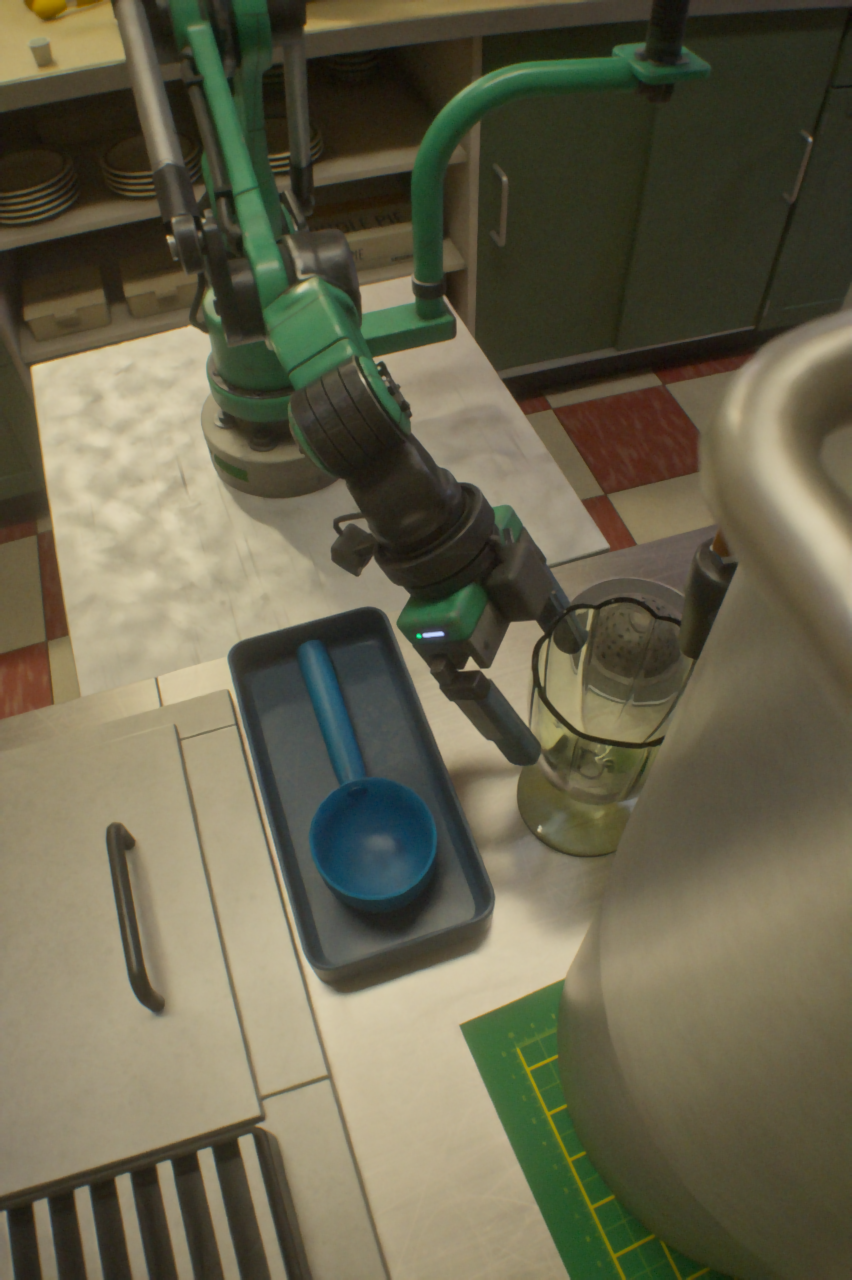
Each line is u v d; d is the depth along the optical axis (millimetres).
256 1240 402
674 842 216
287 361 370
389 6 1298
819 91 1626
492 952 502
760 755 155
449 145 656
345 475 364
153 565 737
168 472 799
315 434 347
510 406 852
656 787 252
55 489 787
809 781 136
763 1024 172
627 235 1798
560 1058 456
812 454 66
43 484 1778
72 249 1776
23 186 1380
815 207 1869
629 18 1377
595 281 1871
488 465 806
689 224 1800
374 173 1524
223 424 766
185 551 745
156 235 1802
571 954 502
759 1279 340
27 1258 393
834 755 127
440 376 877
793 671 139
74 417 842
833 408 71
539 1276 409
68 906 493
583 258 1811
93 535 755
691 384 2174
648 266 1858
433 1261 413
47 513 1911
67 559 740
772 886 155
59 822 522
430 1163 439
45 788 534
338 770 533
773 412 68
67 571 733
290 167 636
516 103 1487
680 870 209
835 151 1760
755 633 160
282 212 624
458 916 510
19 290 1693
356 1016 481
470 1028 476
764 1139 195
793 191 1769
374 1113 452
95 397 859
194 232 363
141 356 895
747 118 1630
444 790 547
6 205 1379
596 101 1530
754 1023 176
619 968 284
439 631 391
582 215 1723
